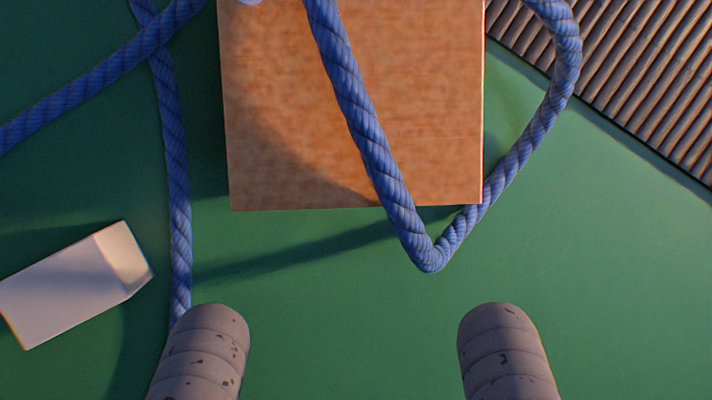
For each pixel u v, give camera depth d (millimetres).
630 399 299
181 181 267
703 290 291
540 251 286
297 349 289
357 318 288
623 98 272
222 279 283
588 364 295
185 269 273
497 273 287
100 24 264
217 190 277
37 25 264
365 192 195
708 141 276
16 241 277
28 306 244
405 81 189
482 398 107
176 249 271
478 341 117
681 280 290
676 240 287
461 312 289
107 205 276
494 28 266
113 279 243
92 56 266
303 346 289
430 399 295
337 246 282
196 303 284
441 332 290
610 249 287
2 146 262
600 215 284
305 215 280
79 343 285
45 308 244
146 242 279
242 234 280
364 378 292
